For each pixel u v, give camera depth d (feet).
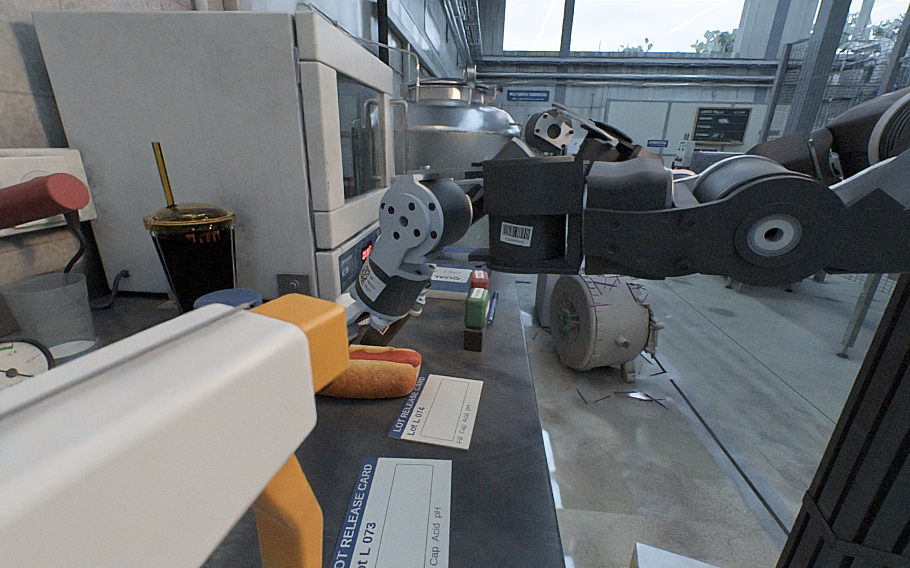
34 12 1.652
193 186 1.841
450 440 1.148
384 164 2.775
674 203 0.731
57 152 1.742
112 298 1.952
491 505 0.955
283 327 0.211
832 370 7.221
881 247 0.635
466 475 1.039
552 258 0.890
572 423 5.653
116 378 0.168
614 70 29.688
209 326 0.210
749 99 29.543
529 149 1.768
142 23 1.629
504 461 1.088
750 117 20.813
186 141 1.774
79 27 1.655
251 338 0.199
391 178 2.915
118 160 1.831
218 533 0.184
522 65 30.112
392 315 1.128
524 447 1.140
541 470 1.062
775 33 28.012
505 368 1.538
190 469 0.166
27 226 1.621
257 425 0.195
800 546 1.447
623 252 0.758
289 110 1.691
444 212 0.935
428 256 1.009
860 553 1.256
